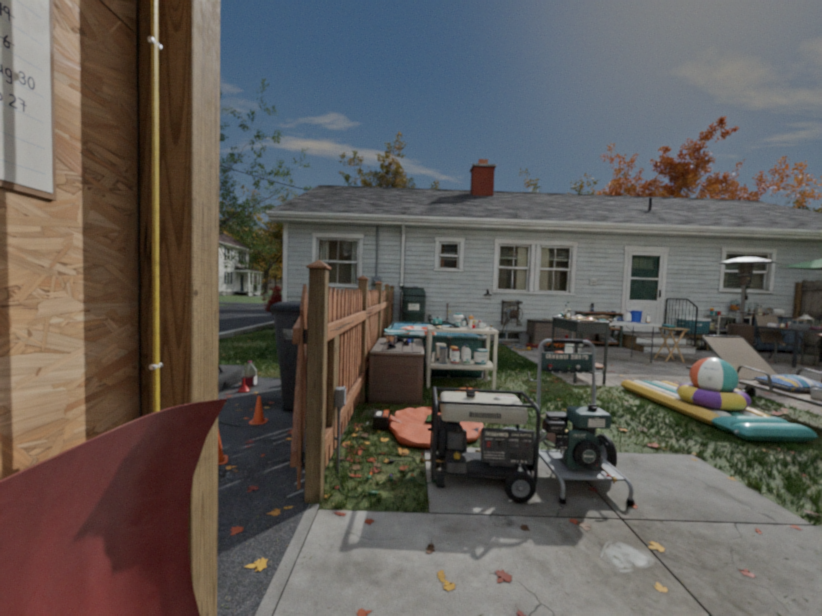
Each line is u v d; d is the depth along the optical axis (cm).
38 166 43.5
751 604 143.4
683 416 363.0
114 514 38.0
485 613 135.2
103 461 33.8
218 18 66.0
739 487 234.3
